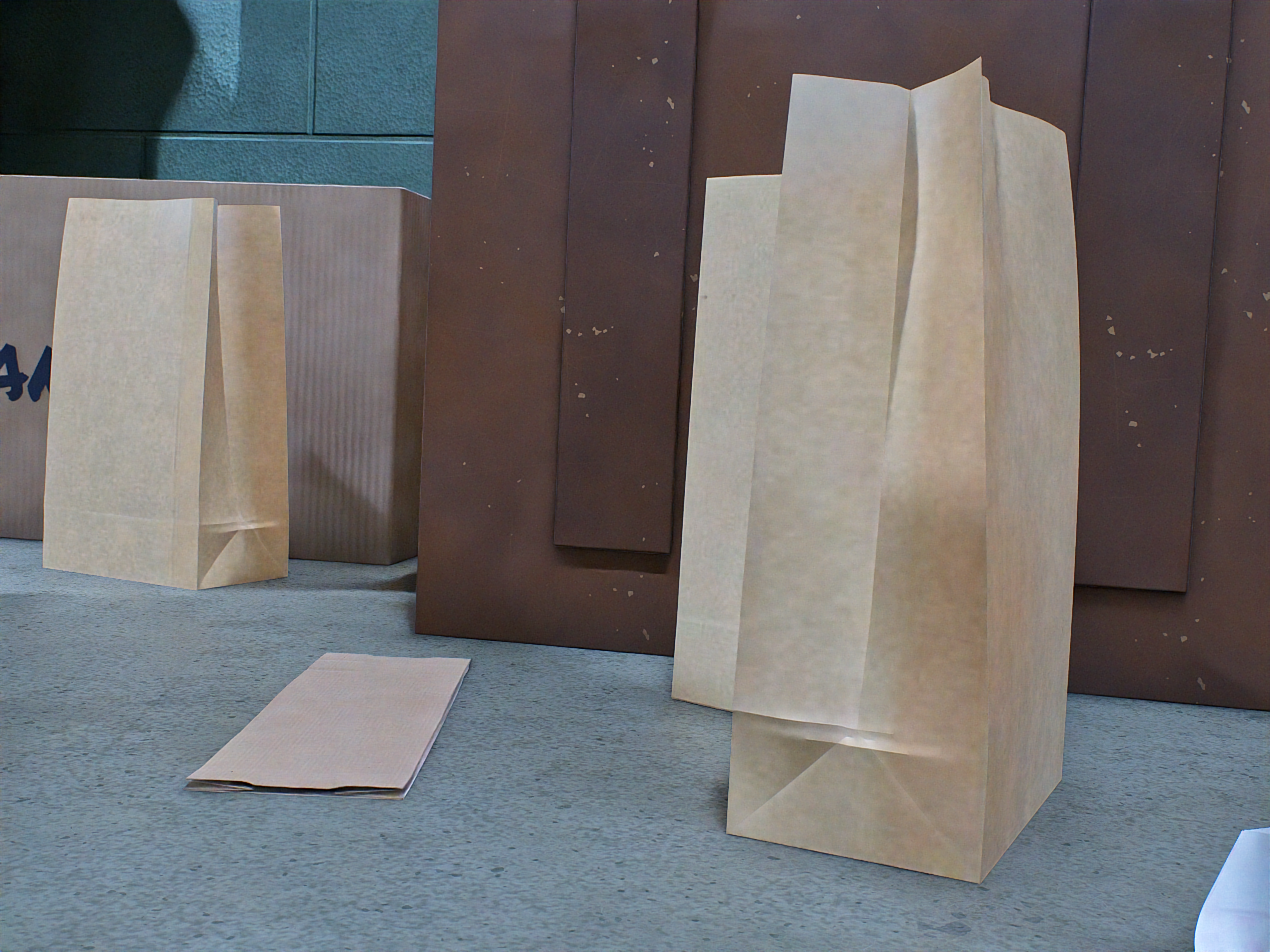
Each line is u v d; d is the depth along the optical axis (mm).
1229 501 773
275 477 1063
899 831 491
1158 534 778
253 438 1050
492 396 856
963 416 483
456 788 560
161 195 1180
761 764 513
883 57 798
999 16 784
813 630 510
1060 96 780
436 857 480
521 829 514
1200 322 767
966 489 482
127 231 1039
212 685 715
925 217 504
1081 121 778
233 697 691
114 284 1039
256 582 1046
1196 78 762
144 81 1654
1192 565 779
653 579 841
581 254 836
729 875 477
